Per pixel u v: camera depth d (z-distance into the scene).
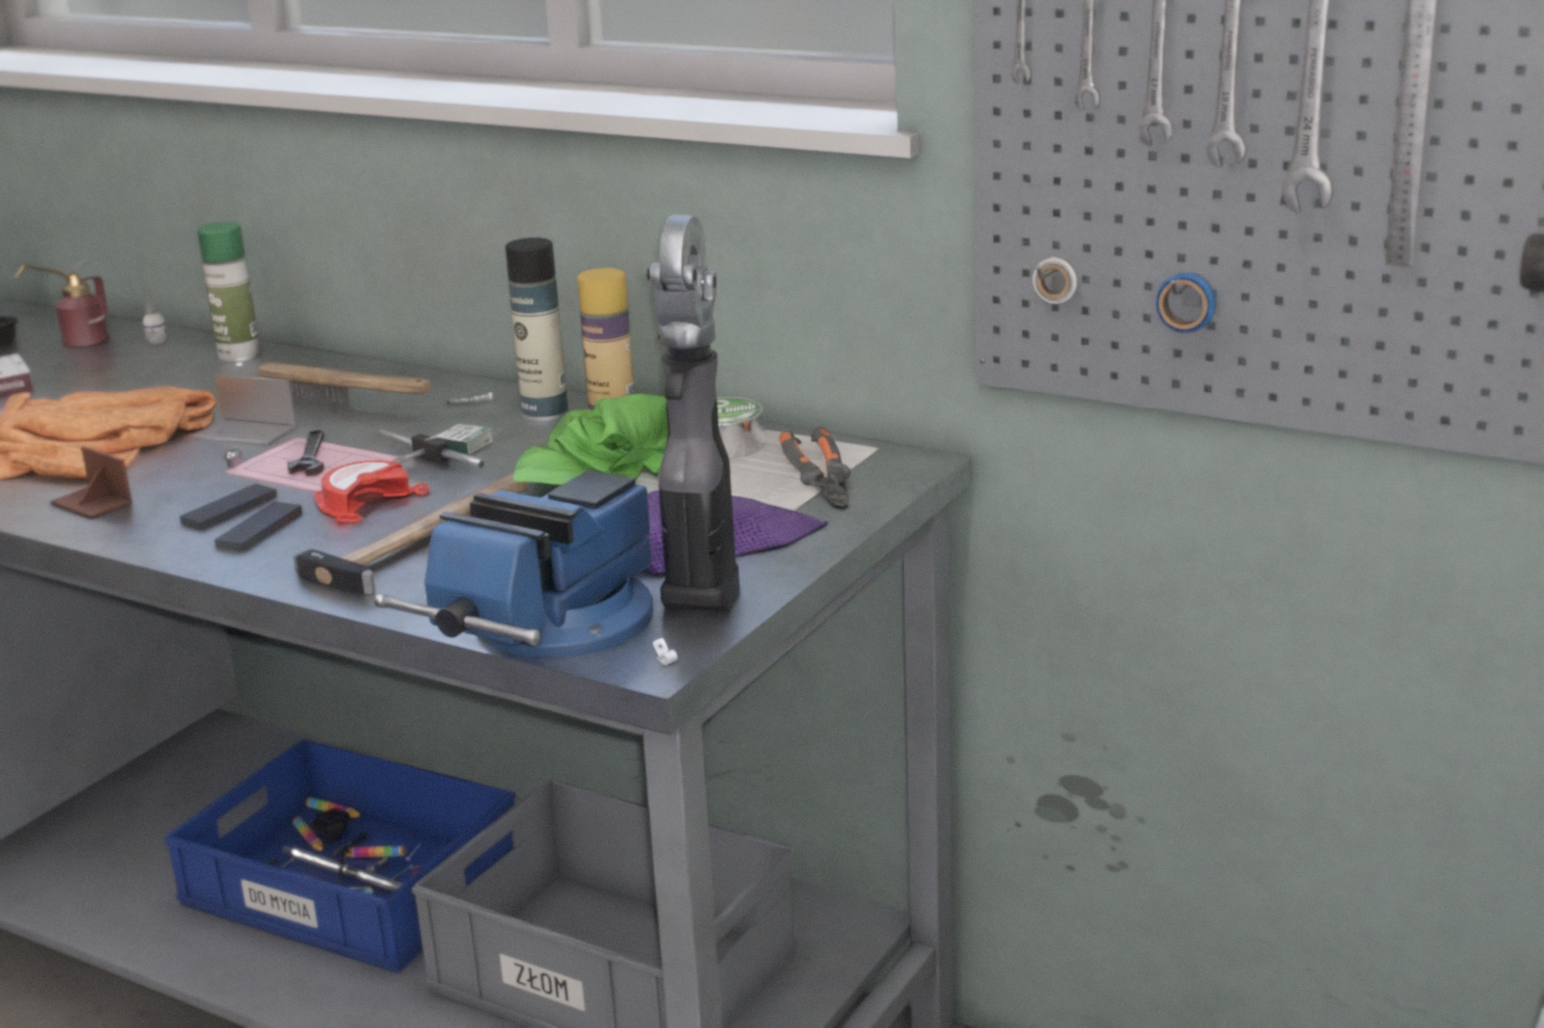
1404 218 1.983
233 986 2.583
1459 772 2.219
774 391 2.522
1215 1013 2.525
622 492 2.022
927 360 2.384
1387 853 2.306
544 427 2.559
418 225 2.737
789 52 2.536
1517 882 2.232
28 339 3.047
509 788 3.082
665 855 1.980
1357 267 2.048
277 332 2.969
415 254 2.760
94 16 3.187
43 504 2.387
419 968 2.601
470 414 2.620
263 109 2.810
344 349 2.907
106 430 2.545
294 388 2.728
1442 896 2.289
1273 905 2.417
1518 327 1.984
